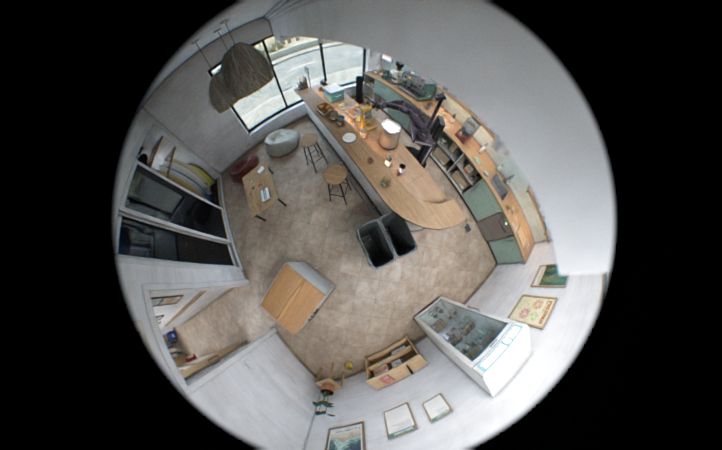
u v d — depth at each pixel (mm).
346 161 2708
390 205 1669
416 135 1967
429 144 1995
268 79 863
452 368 1093
